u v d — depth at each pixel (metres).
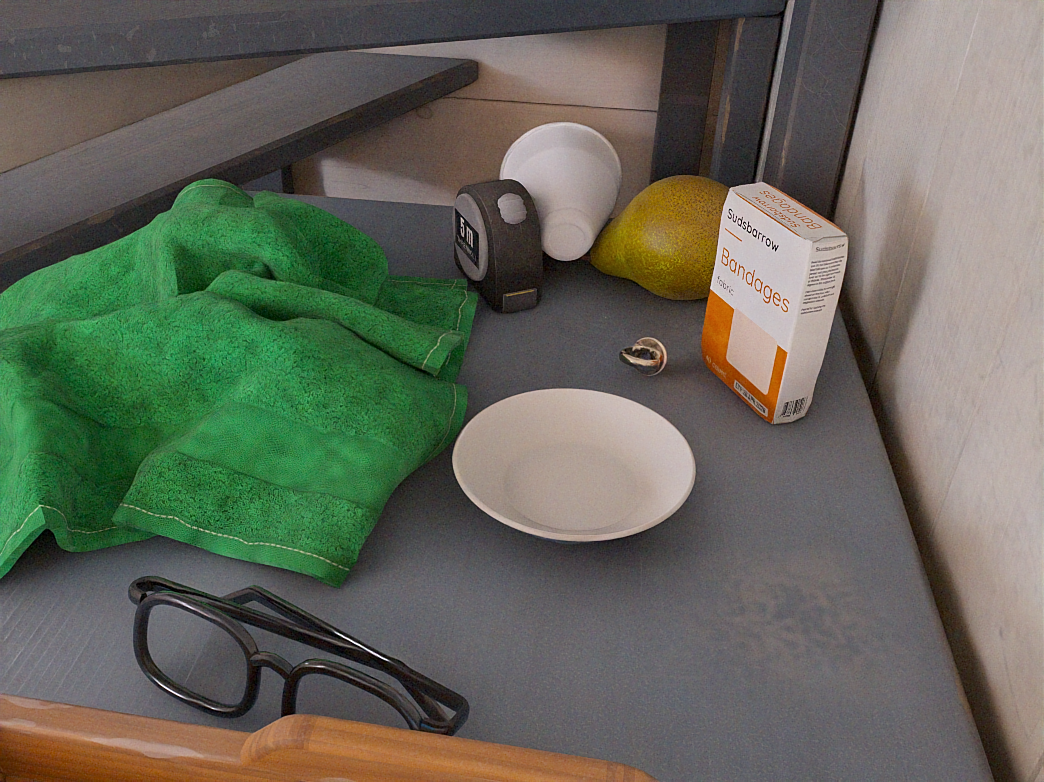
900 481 0.518
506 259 0.578
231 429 0.433
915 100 0.550
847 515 0.455
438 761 0.268
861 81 0.675
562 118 1.501
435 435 0.462
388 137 1.547
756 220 0.482
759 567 0.425
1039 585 0.354
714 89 1.452
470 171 1.565
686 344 0.574
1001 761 0.372
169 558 0.417
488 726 0.353
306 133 1.194
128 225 1.007
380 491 0.421
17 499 0.399
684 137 1.445
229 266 0.513
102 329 0.454
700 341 0.578
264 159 1.144
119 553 0.418
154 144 1.135
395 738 0.273
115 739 0.286
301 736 0.273
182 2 0.827
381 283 0.551
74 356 0.459
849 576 0.422
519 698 0.364
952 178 0.479
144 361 0.452
